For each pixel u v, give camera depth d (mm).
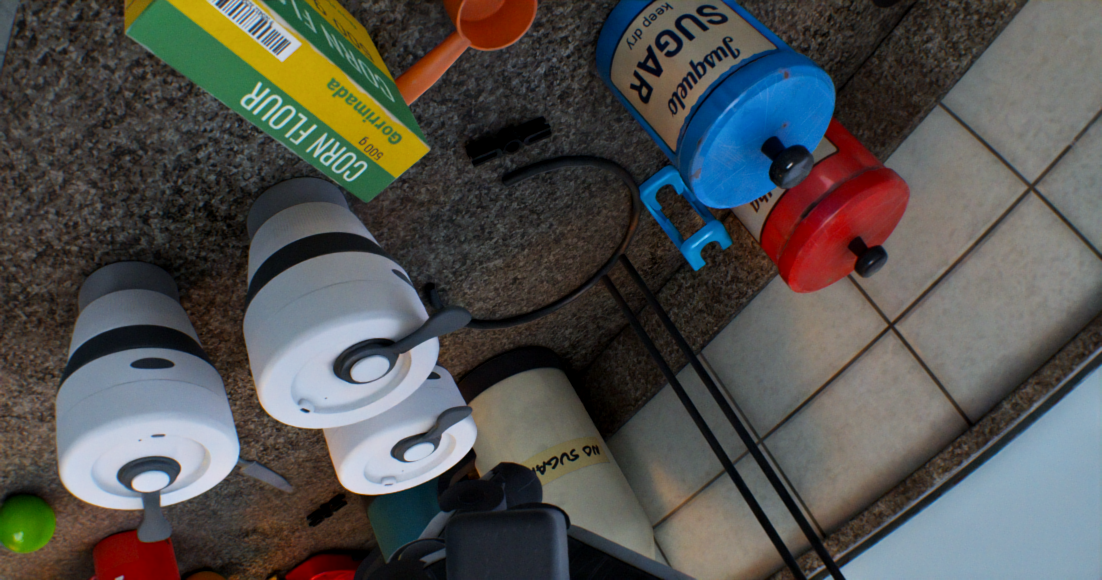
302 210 355
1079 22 420
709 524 605
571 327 641
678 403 646
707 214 520
